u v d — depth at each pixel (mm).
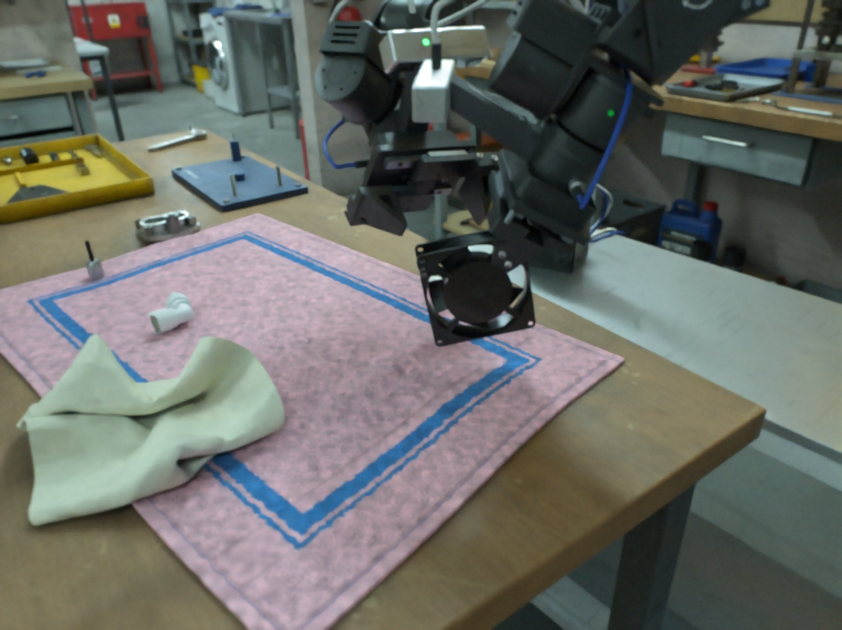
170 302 692
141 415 548
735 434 522
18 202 994
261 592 393
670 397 562
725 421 531
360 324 681
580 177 485
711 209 2179
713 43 2023
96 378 505
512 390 570
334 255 844
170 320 666
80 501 449
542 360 611
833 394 758
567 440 515
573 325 676
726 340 869
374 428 529
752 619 1010
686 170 2532
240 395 548
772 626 998
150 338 667
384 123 617
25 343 665
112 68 7452
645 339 877
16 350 653
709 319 920
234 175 1118
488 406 551
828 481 694
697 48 422
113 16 6813
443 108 449
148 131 5623
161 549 429
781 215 2281
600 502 456
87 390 504
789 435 709
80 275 810
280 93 5243
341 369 607
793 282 2318
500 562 413
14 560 424
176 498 465
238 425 505
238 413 531
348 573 404
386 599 391
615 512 449
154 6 7461
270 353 635
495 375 591
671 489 488
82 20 6667
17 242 927
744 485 1706
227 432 503
